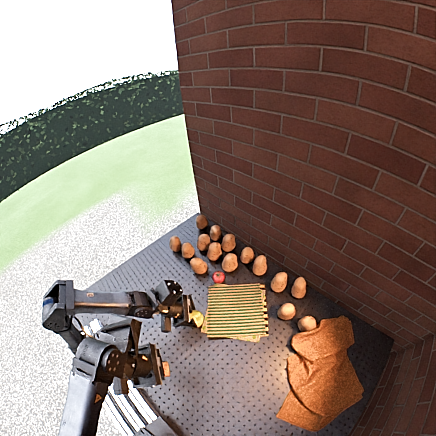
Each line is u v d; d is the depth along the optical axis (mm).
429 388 308
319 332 645
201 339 682
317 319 709
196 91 800
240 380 558
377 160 453
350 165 522
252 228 1059
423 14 162
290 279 867
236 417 456
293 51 444
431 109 278
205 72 703
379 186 483
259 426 426
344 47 348
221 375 575
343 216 627
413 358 520
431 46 196
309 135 569
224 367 597
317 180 635
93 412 164
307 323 620
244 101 666
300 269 945
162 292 536
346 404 423
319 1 302
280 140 657
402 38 235
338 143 515
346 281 755
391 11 209
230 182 986
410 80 281
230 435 406
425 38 195
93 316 729
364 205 548
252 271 914
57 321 331
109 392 482
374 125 411
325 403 451
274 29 432
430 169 346
